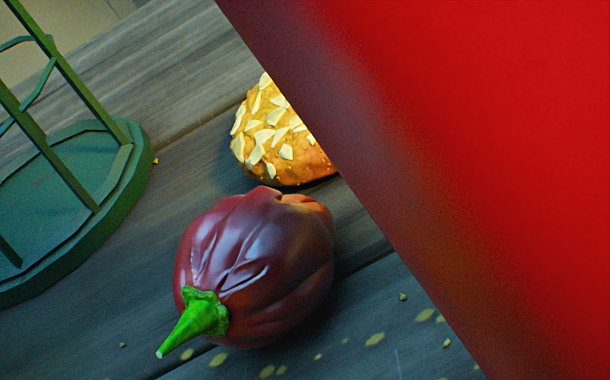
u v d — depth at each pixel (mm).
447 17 207
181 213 479
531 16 206
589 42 209
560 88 212
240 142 456
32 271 491
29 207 526
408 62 212
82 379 439
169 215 482
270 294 376
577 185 220
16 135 601
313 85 225
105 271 479
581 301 233
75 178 489
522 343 245
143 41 597
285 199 406
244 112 469
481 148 219
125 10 2005
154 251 471
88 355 447
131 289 461
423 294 378
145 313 447
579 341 238
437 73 212
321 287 385
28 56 1921
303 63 222
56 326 471
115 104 568
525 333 242
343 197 432
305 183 442
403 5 207
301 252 380
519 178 221
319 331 391
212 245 383
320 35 215
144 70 576
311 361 383
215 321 379
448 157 222
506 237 228
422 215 234
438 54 210
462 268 238
